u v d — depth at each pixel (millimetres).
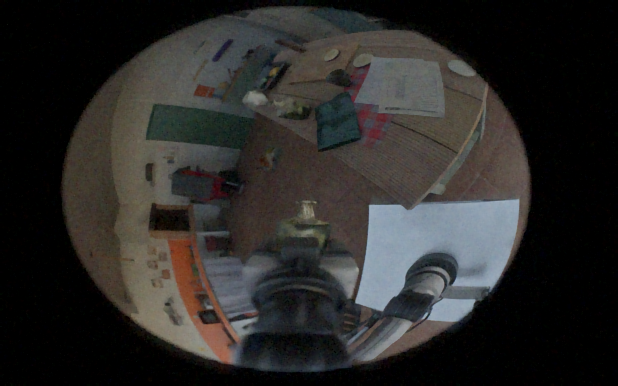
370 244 502
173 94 1908
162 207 3454
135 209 2938
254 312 2086
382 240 471
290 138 2092
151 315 1276
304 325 55
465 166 663
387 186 294
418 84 213
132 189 2765
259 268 123
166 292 2080
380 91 289
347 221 1358
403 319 151
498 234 181
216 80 2085
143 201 3144
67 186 593
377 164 313
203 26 852
